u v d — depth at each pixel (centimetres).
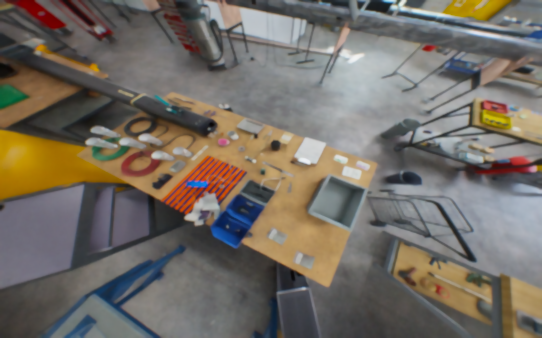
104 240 71.1
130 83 264.8
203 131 98.1
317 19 187.2
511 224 160.9
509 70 151.4
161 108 99.0
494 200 173.1
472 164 164.6
